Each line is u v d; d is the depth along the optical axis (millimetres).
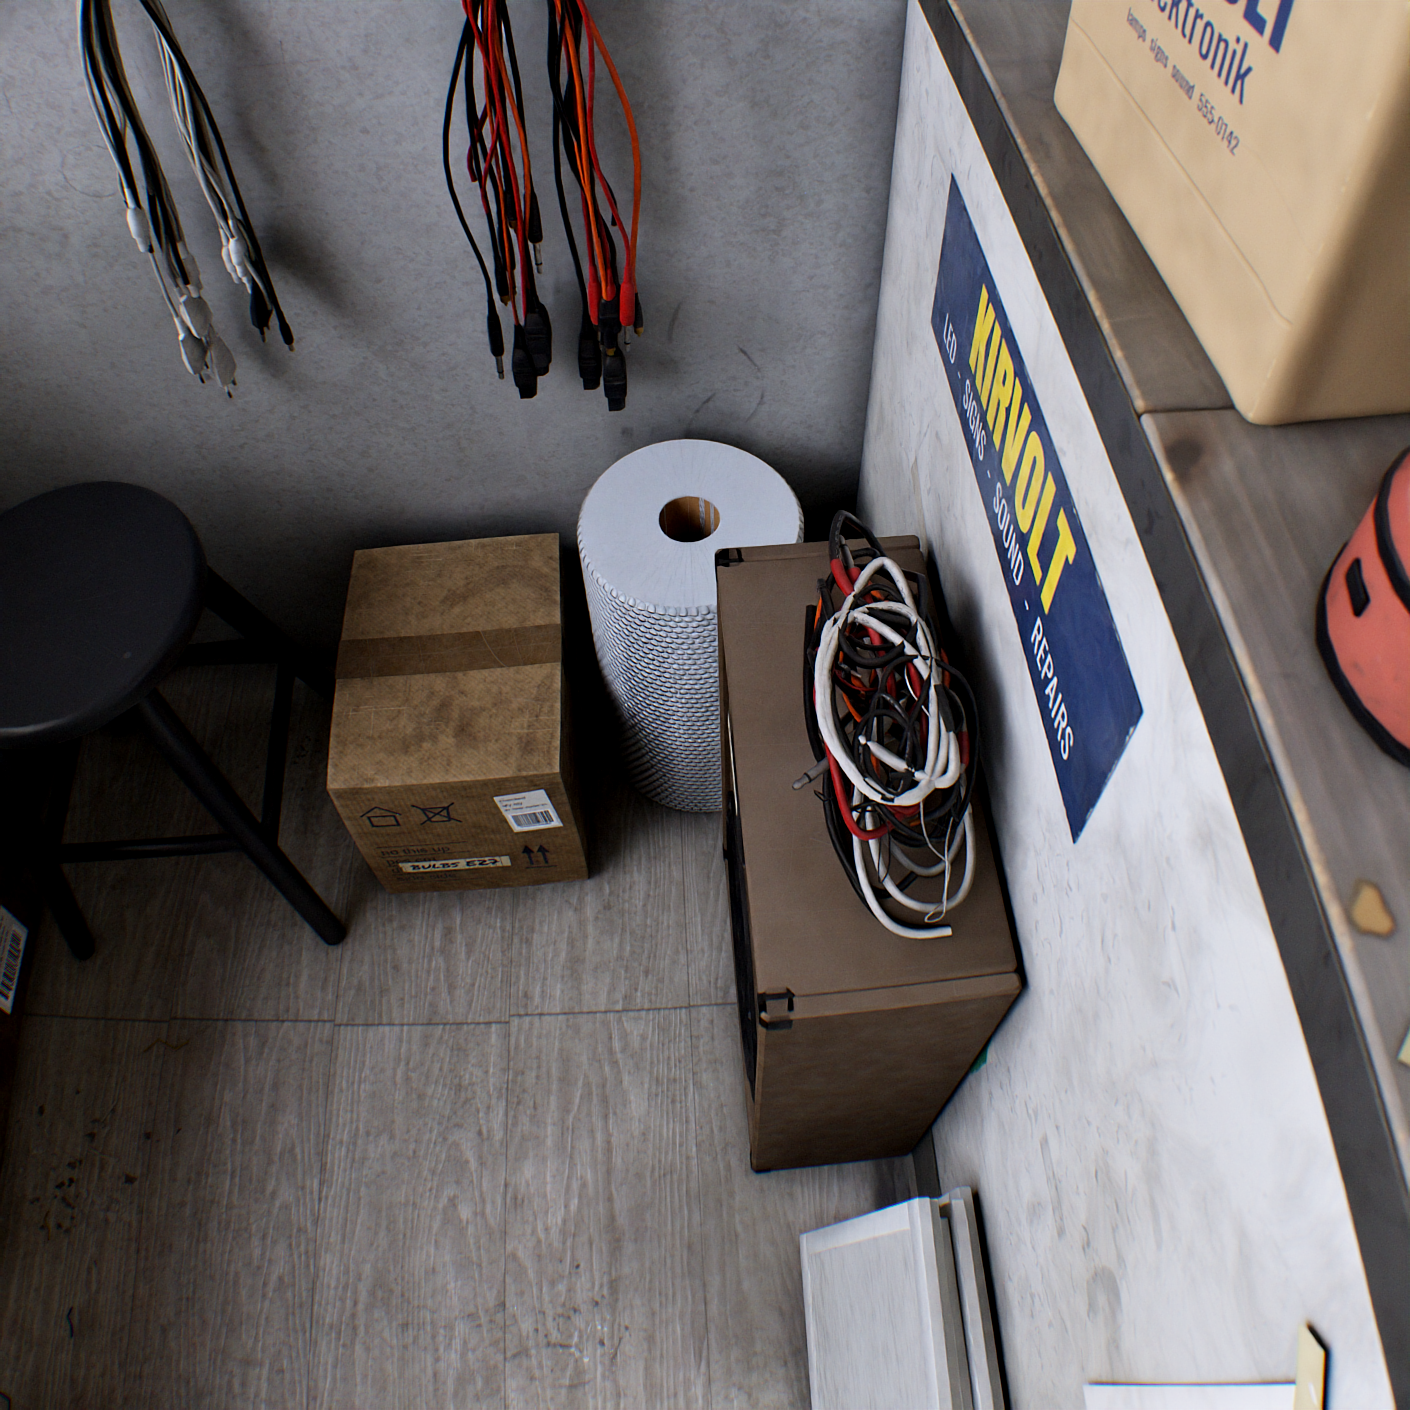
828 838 725
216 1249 985
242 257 919
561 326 1075
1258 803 311
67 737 891
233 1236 995
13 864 1232
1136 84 442
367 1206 1024
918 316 898
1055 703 598
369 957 1199
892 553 878
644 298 1058
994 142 544
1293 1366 318
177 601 963
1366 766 300
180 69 789
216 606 1132
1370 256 334
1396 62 282
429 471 1209
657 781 1279
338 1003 1164
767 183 973
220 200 884
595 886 1259
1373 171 308
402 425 1156
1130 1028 494
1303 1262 322
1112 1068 516
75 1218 990
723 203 985
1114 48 458
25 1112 1059
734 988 1181
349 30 837
